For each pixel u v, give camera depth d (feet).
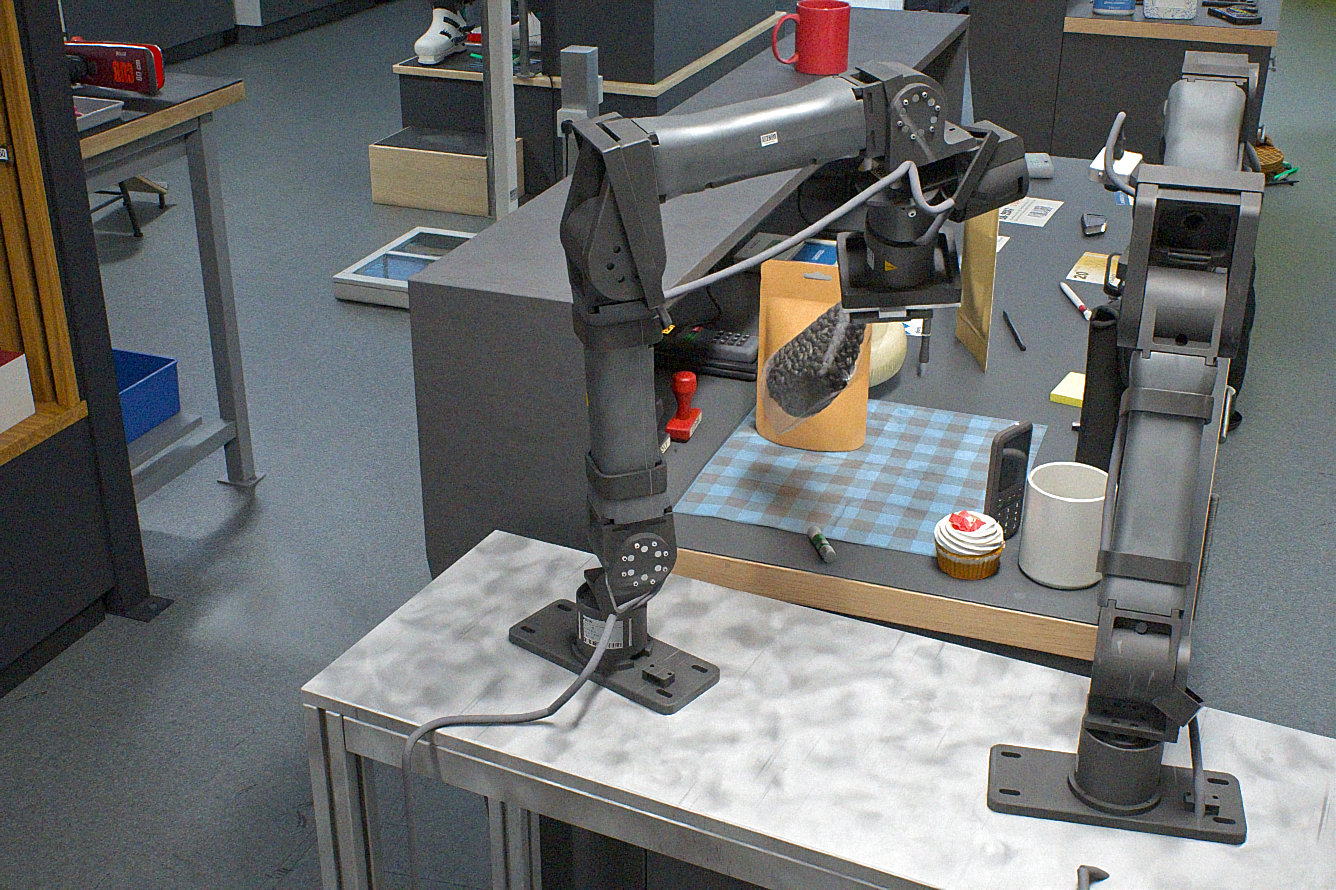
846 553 5.116
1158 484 3.837
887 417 6.062
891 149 4.031
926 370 6.490
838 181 8.967
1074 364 6.553
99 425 9.630
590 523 4.432
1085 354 6.652
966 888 3.701
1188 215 3.874
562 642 4.586
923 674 4.503
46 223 8.965
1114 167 4.635
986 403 6.193
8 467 8.997
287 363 13.967
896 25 8.995
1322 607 10.322
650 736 4.232
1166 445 3.841
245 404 11.693
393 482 11.890
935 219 4.241
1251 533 11.222
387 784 8.622
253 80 23.954
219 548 10.971
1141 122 13.651
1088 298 7.263
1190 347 3.861
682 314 7.058
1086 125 13.824
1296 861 3.791
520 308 5.016
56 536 9.470
